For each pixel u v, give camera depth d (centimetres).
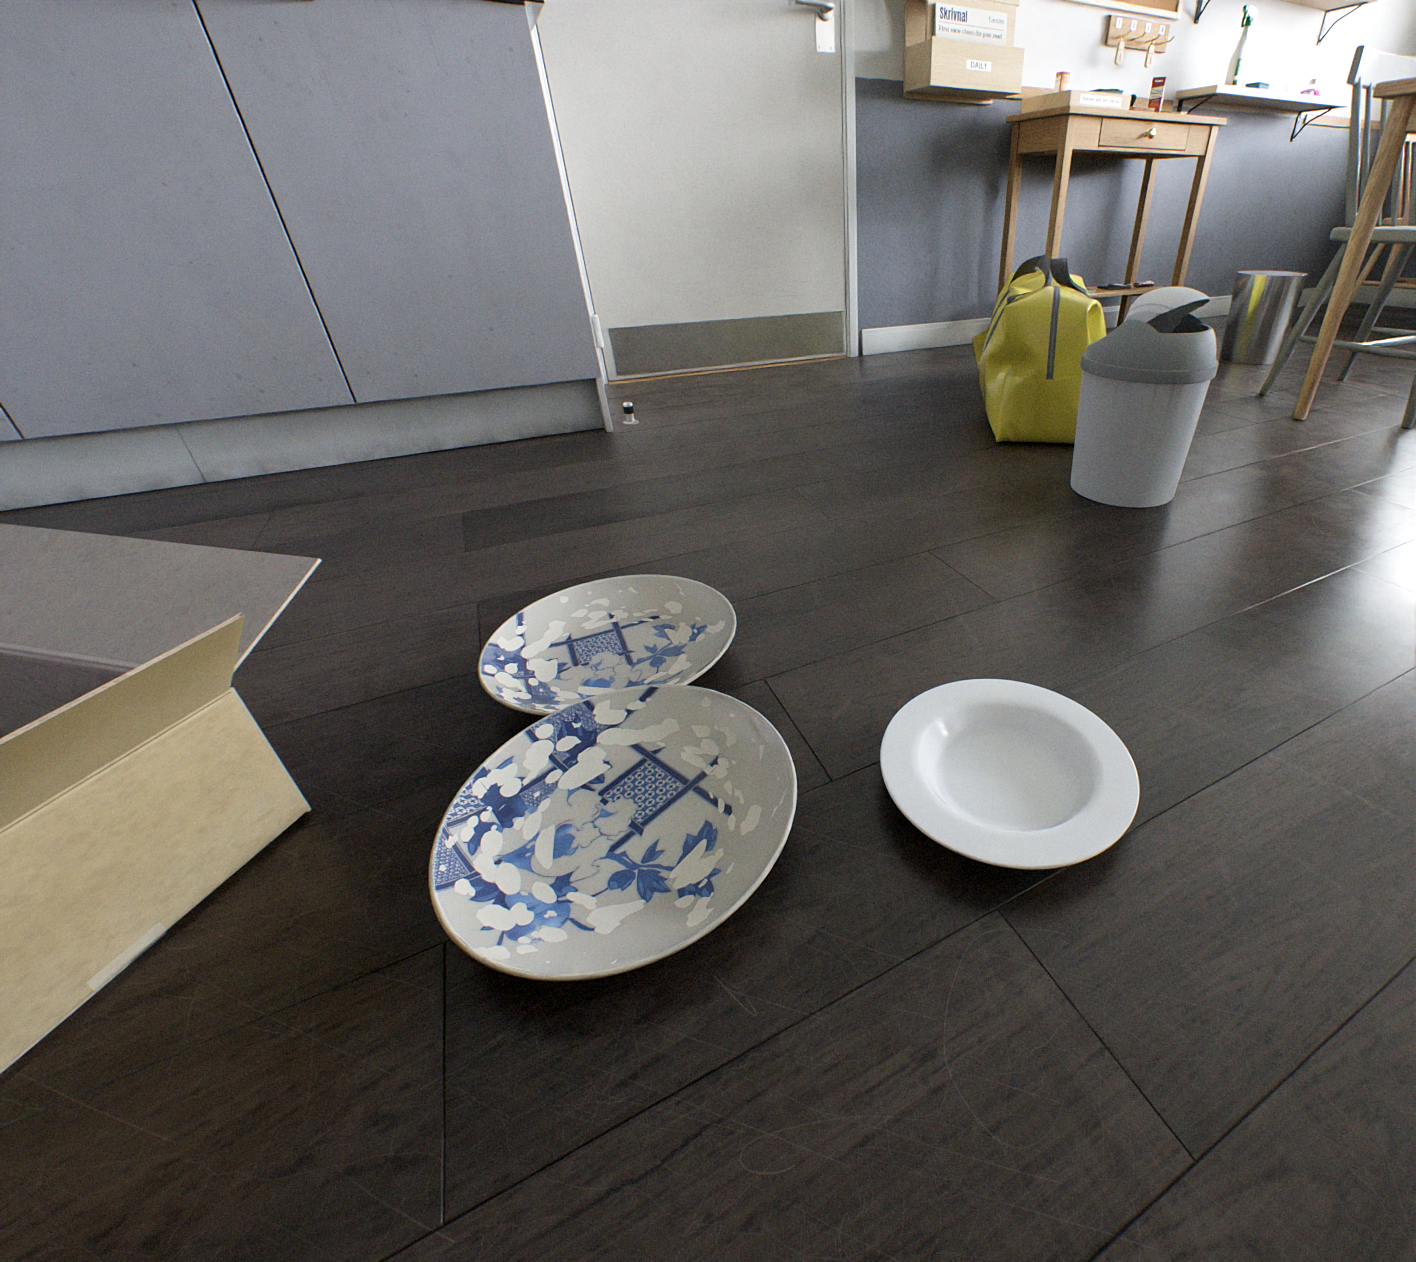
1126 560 107.4
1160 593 98.1
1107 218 286.6
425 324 140.0
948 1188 38.7
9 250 108.8
